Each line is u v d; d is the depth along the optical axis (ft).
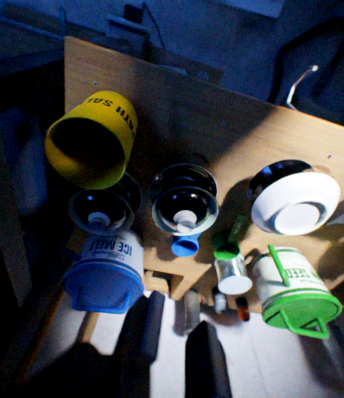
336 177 1.167
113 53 0.840
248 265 1.699
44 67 1.041
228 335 2.037
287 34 2.990
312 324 1.449
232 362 1.870
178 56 2.737
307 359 2.073
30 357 1.344
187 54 3.166
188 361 0.359
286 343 2.136
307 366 2.022
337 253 1.575
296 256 1.471
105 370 0.237
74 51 0.838
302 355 2.089
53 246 2.044
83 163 0.873
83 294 1.270
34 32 1.666
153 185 1.149
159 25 2.965
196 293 1.946
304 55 3.136
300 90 3.428
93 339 1.717
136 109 0.970
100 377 0.229
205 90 0.913
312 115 2.800
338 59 3.062
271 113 0.965
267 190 0.917
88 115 0.637
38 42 1.705
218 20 2.915
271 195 0.909
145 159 1.129
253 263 1.628
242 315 1.898
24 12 2.666
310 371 1.995
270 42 3.051
